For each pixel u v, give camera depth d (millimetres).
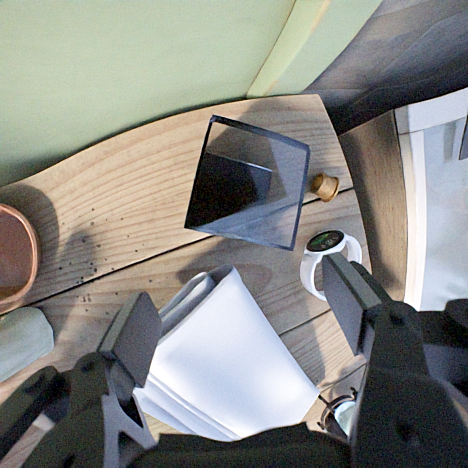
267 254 237
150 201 210
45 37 104
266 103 225
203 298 166
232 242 229
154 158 207
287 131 232
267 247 236
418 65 381
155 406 160
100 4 98
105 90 156
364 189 457
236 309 168
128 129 255
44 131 169
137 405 62
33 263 166
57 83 128
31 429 196
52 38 105
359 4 120
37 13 97
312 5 119
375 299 57
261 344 182
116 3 99
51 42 106
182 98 231
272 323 244
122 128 245
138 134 201
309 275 219
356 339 62
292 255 243
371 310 56
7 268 175
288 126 232
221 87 232
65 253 195
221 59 172
